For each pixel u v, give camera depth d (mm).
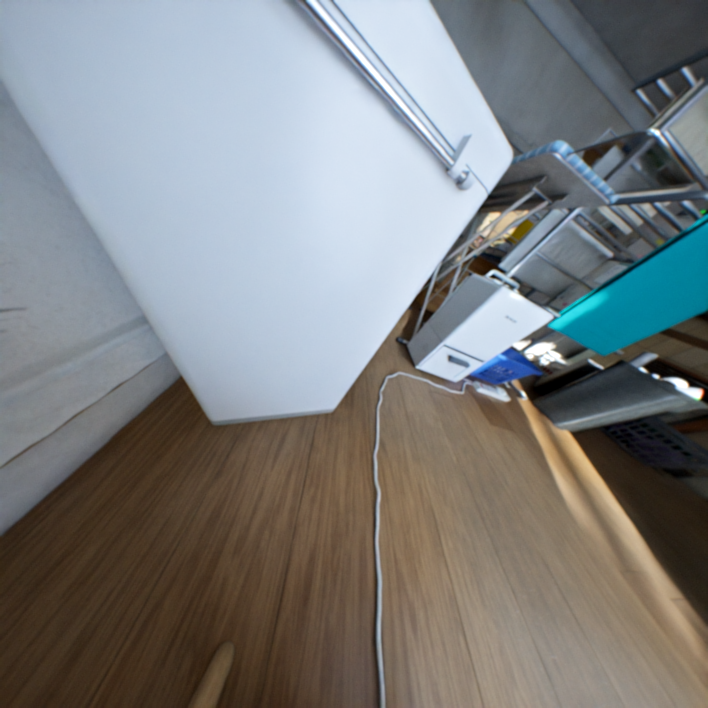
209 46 76
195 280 145
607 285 640
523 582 388
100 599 202
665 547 669
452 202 152
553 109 1918
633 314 689
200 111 87
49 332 162
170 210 111
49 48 68
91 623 191
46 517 224
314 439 434
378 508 374
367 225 148
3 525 203
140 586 216
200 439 344
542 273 1053
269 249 142
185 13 70
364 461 444
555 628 351
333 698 213
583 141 2055
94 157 89
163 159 95
